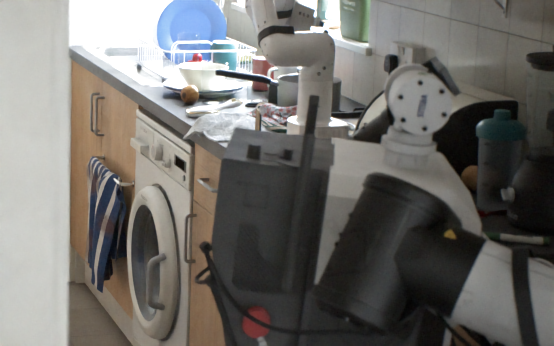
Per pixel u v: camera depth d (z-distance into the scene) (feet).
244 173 5.543
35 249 3.125
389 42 13.733
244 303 5.653
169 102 14.280
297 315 5.633
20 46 3.022
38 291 3.147
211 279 5.614
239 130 6.107
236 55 15.788
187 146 13.377
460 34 12.360
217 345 12.829
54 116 3.119
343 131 11.402
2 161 3.067
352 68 14.599
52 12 3.028
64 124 3.237
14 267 3.123
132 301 14.954
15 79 3.035
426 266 4.931
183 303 13.718
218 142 12.391
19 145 3.068
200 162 13.125
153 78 15.819
